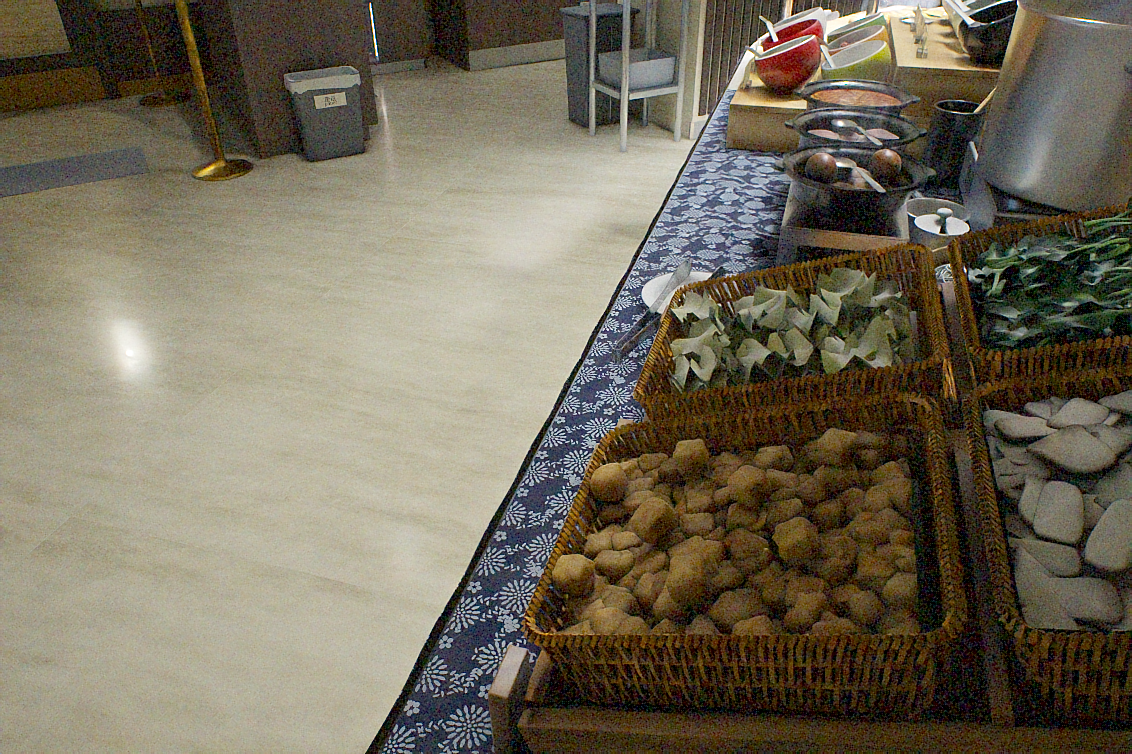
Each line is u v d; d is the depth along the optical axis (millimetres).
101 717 1586
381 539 1981
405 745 619
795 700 526
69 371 2630
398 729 630
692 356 841
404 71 5926
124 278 3186
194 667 1680
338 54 4287
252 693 1627
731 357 883
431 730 629
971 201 1388
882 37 1766
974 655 628
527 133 4647
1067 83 1135
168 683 1649
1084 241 807
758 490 612
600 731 554
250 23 4020
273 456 2253
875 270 903
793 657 496
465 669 675
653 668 538
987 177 1302
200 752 1522
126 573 1899
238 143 4582
